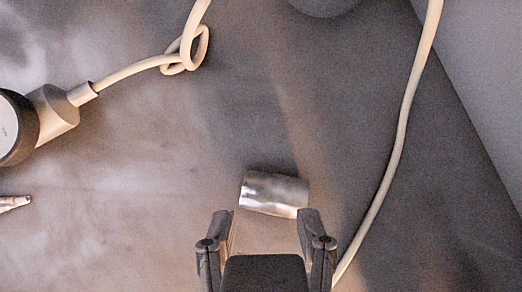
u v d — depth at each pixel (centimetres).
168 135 25.5
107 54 25.1
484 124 24.7
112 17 25.0
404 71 25.8
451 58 24.3
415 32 25.6
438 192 26.3
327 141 25.9
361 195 26.2
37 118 21.7
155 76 25.3
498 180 26.4
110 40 25.0
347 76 25.7
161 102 25.4
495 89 21.9
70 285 25.9
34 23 24.8
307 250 16.5
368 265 26.4
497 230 26.6
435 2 15.7
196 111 25.5
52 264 25.7
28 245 25.6
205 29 24.2
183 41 20.3
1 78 24.9
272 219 26.0
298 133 25.8
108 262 25.9
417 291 26.7
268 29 25.3
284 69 25.5
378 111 25.9
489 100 22.9
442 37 24.1
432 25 17.0
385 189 25.5
